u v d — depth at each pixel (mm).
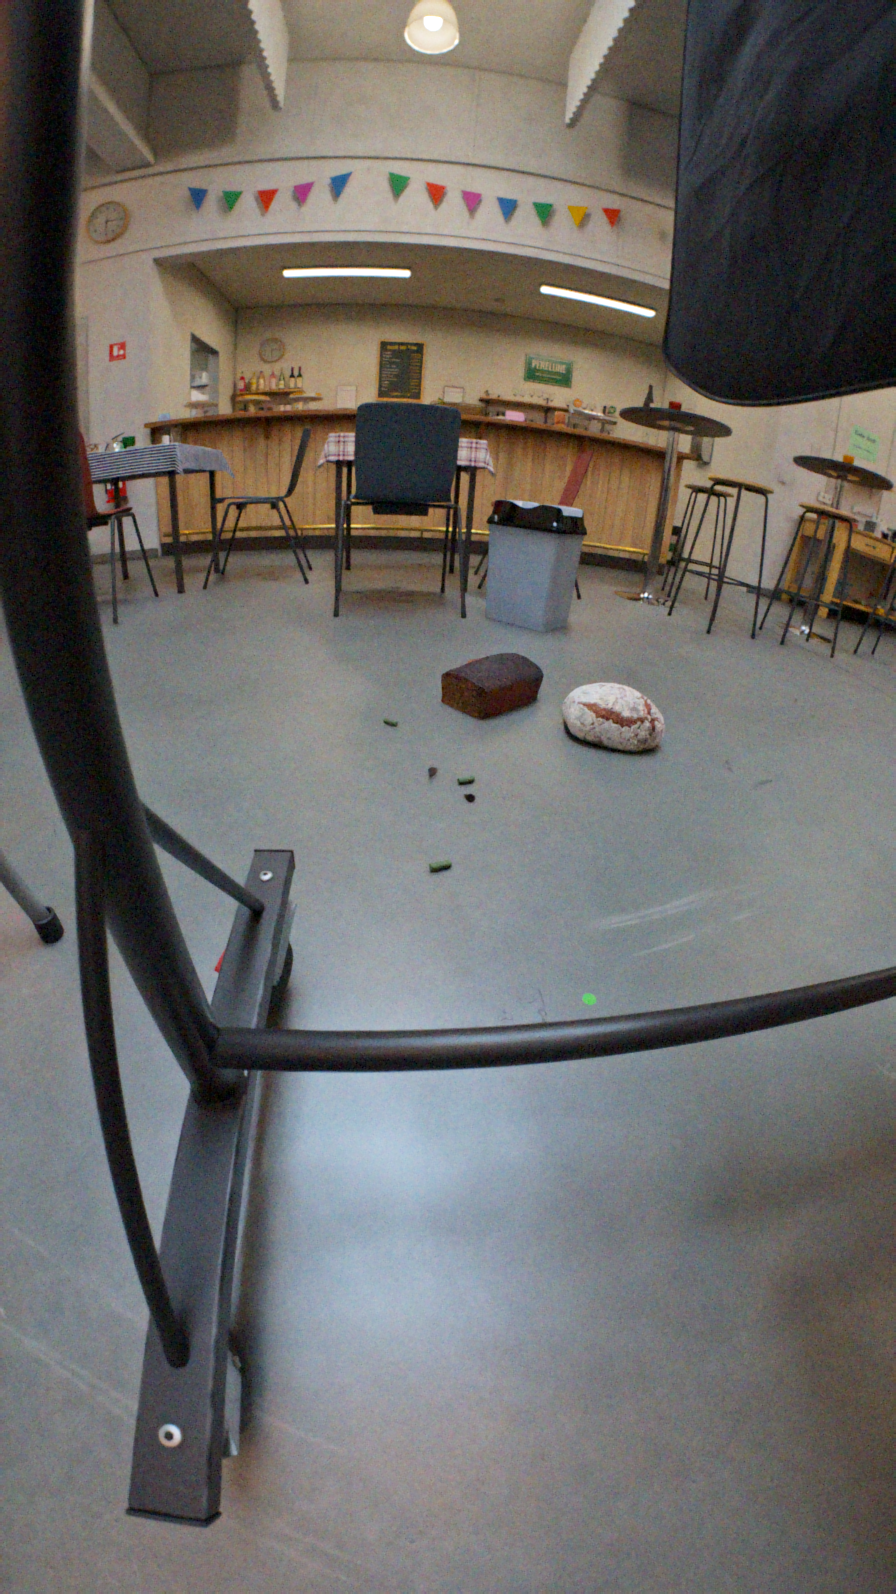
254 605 2081
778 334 190
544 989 572
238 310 4277
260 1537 140
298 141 1968
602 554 4129
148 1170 359
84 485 1573
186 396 3648
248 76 1560
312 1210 356
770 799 974
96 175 1825
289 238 2456
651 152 2068
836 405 3253
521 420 3380
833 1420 182
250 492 3607
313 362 4771
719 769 1067
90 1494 136
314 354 4717
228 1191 244
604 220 2468
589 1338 274
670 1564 124
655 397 5194
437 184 2261
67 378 99
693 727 1254
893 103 64
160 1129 394
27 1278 251
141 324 2661
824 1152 387
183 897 649
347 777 930
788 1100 442
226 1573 116
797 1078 463
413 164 2175
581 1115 443
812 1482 148
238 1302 283
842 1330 241
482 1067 282
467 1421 223
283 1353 255
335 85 1700
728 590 4141
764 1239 326
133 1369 220
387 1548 143
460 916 663
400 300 4325
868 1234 307
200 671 1369
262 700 1206
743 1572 110
